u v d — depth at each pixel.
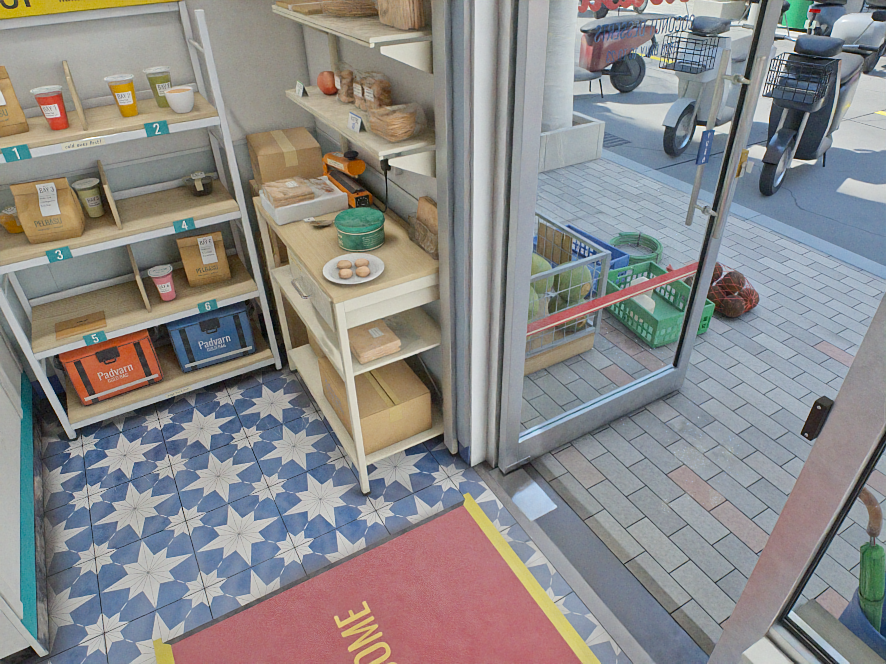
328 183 2.266
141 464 2.327
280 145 2.389
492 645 1.727
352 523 2.089
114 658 1.712
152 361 2.508
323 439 2.423
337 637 1.754
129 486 2.237
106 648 1.737
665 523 2.062
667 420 2.474
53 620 1.807
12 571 1.668
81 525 2.095
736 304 2.992
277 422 2.508
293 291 2.313
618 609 1.812
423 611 1.816
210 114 2.095
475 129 1.557
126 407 2.483
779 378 2.674
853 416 0.953
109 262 2.516
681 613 1.796
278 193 2.085
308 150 2.360
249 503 2.166
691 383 2.659
